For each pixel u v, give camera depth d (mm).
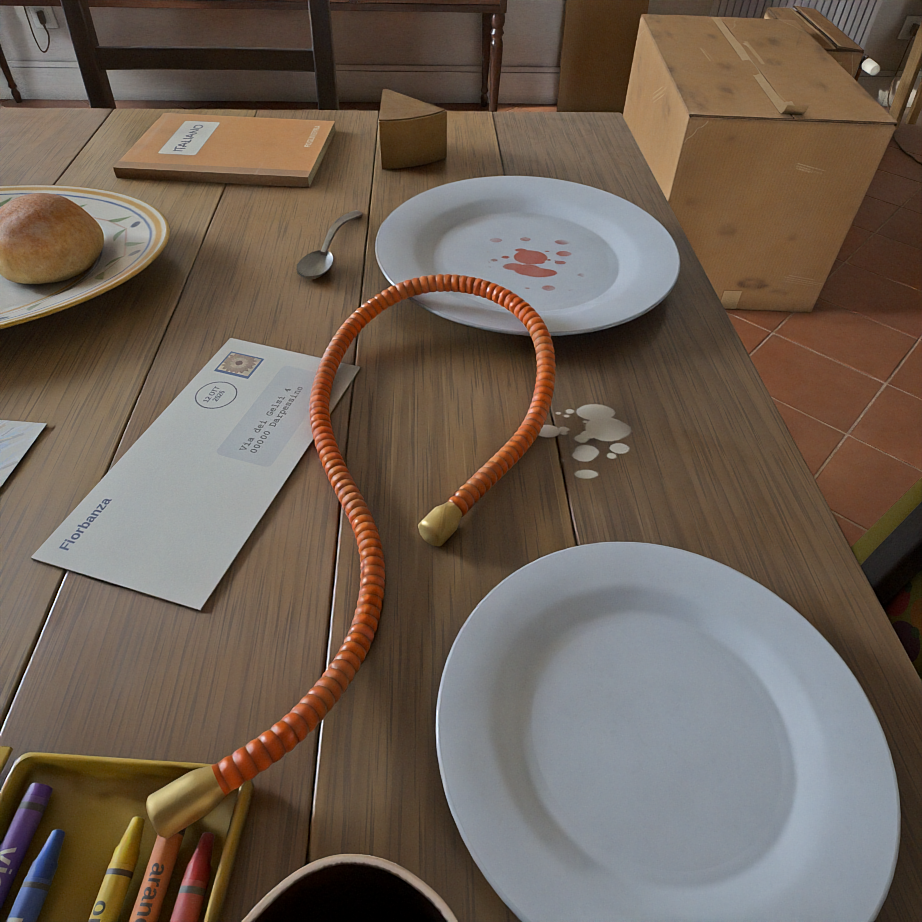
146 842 299
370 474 452
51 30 2696
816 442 1574
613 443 477
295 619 377
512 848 287
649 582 381
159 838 290
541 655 357
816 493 450
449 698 329
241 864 296
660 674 352
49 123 826
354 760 327
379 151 795
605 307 559
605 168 778
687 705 341
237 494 434
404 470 455
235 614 379
